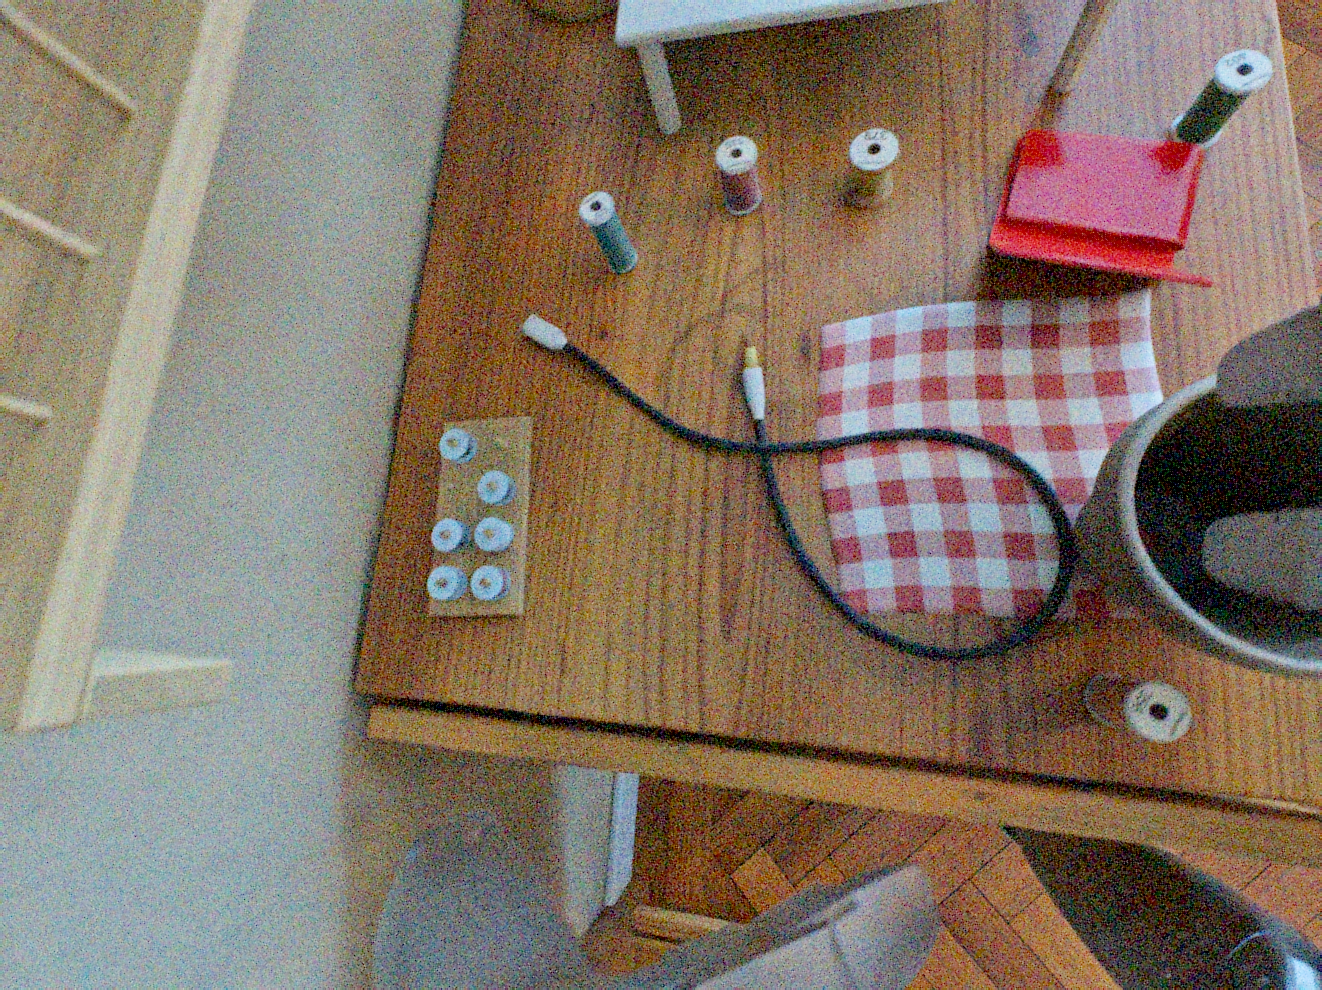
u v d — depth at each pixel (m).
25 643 0.138
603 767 0.352
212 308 0.298
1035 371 0.332
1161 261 0.327
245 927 0.327
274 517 0.337
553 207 0.424
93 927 0.256
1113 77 0.356
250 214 0.317
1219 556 0.190
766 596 0.339
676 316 0.386
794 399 0.359
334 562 0.380
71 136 0.230
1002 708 0.304
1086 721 0.295
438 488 0.399
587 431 0.384
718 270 0.387
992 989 0.890
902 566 0.327
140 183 0.161
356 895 0.408
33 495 0.147
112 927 0.263
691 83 0.420
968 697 0.308
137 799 0.271
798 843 0.983
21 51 0.215
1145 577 0.215
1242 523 0.181
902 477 0.336
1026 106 0.364
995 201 0.357
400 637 0.383
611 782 0.955
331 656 0.380
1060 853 0.461
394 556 0.396
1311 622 0.228
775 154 0.395
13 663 0.138
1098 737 0.292
